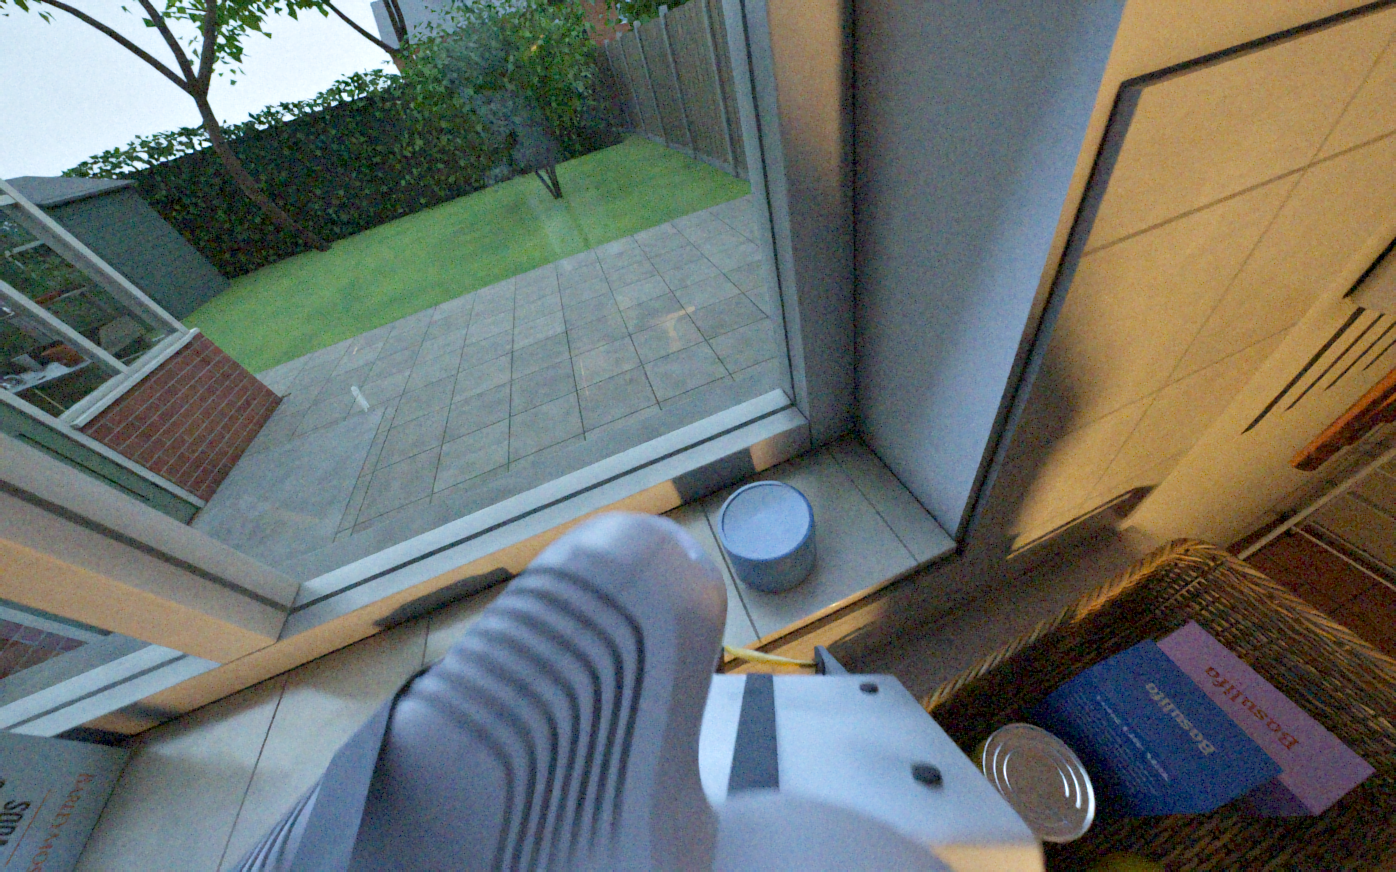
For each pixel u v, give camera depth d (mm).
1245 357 331
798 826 54
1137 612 463
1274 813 315
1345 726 336
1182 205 189
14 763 318
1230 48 155
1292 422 567
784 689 138
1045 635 367
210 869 303
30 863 303
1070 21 147
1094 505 437
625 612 50
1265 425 523
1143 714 282
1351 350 456
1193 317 259
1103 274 201
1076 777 308
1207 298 250
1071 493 386
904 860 52
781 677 150
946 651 485
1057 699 352
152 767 369
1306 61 160
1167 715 278
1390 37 167
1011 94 177
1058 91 160
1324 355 431
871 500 415
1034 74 165
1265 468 704
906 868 51
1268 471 732
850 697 130
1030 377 240
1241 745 260
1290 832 328
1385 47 170
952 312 265
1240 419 465
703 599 51
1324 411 598
